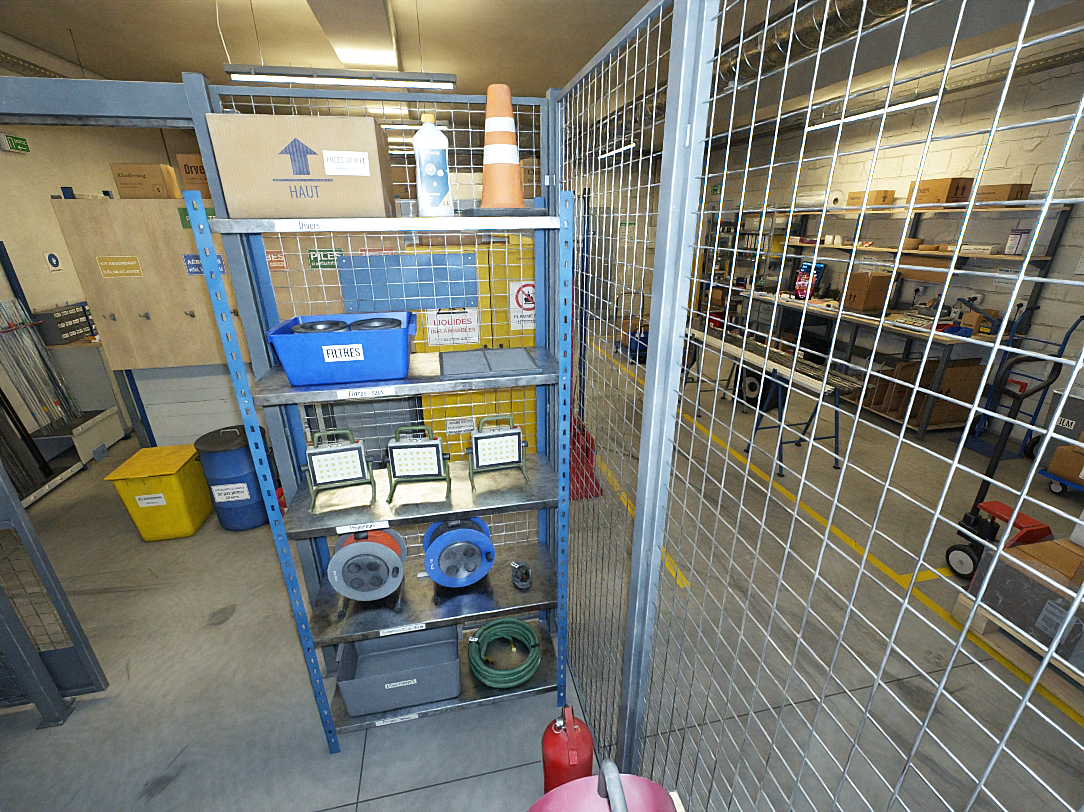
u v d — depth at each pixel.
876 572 2.640
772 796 1.624
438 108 6.721
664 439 0.911
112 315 2.813
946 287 0.387
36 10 3.516
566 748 1.404
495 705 1.939
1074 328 3.491
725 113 5.765
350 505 1.542
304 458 1.695
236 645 2.227
